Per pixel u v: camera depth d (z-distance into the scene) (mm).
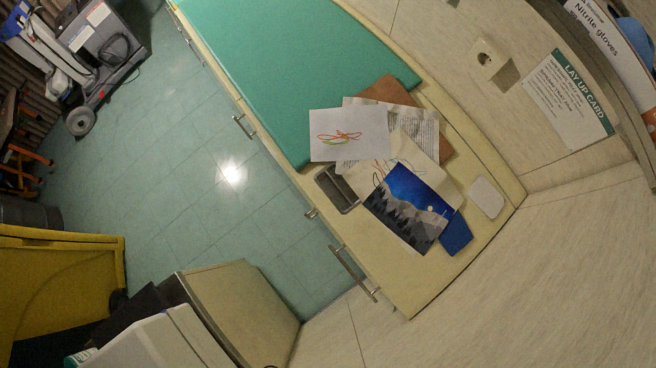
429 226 638
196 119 1684
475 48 495
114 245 1358
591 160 390
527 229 515
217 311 743
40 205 1291
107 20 1222
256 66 745
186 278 720
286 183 1578
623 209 240
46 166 1625
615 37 150
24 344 1096
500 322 335
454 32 553
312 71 737
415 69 755
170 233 1504
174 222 1521
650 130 156
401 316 653
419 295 607
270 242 1498
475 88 624
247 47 764
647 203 185
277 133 693
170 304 655
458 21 517
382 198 662
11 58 835
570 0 181
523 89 481
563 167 485
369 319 795
